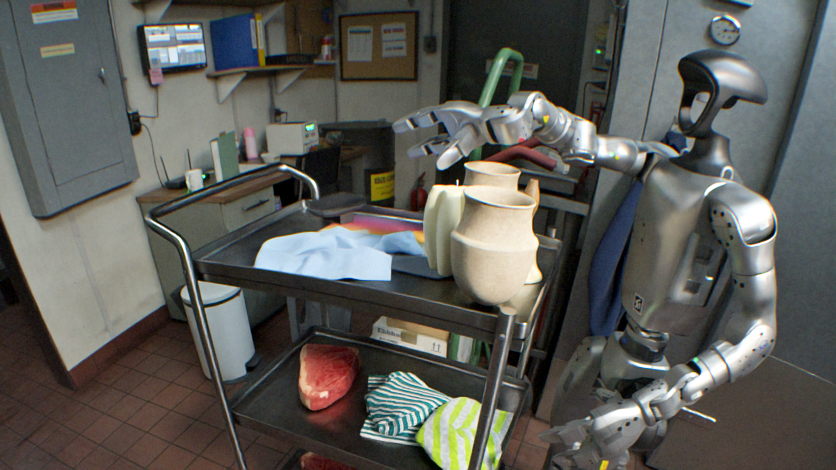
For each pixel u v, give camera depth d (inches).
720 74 14.95
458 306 22.04
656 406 24.17
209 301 66.26
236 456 41.17
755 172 32.83
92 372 81.19
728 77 14.88
